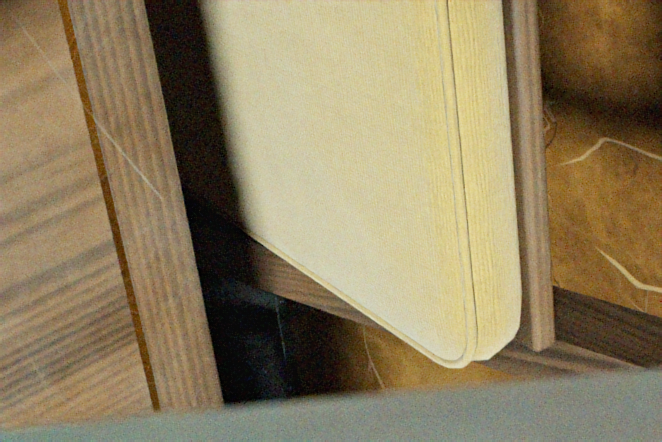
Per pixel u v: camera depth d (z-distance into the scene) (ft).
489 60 1.731
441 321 1.943
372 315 2.120
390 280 1.992
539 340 1.999
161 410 1.772
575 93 3.511
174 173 1.651
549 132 3.635
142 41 1.558
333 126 1.919
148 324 1.708
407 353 4.527
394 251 1.946
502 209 1.849
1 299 1.562
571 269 3.812
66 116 1.531
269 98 2.020
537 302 1.964
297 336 4.946
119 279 1.656
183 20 2.139
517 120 1.813
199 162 2.344
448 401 0.297
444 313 1.930
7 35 1.452
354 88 1.843
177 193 1.664
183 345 1.756
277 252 2.292
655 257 3.575
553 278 3.879
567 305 2.115
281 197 2.149
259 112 2.063
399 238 1.923
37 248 1.568
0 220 1.525
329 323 4.765
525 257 1.928
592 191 3.624
